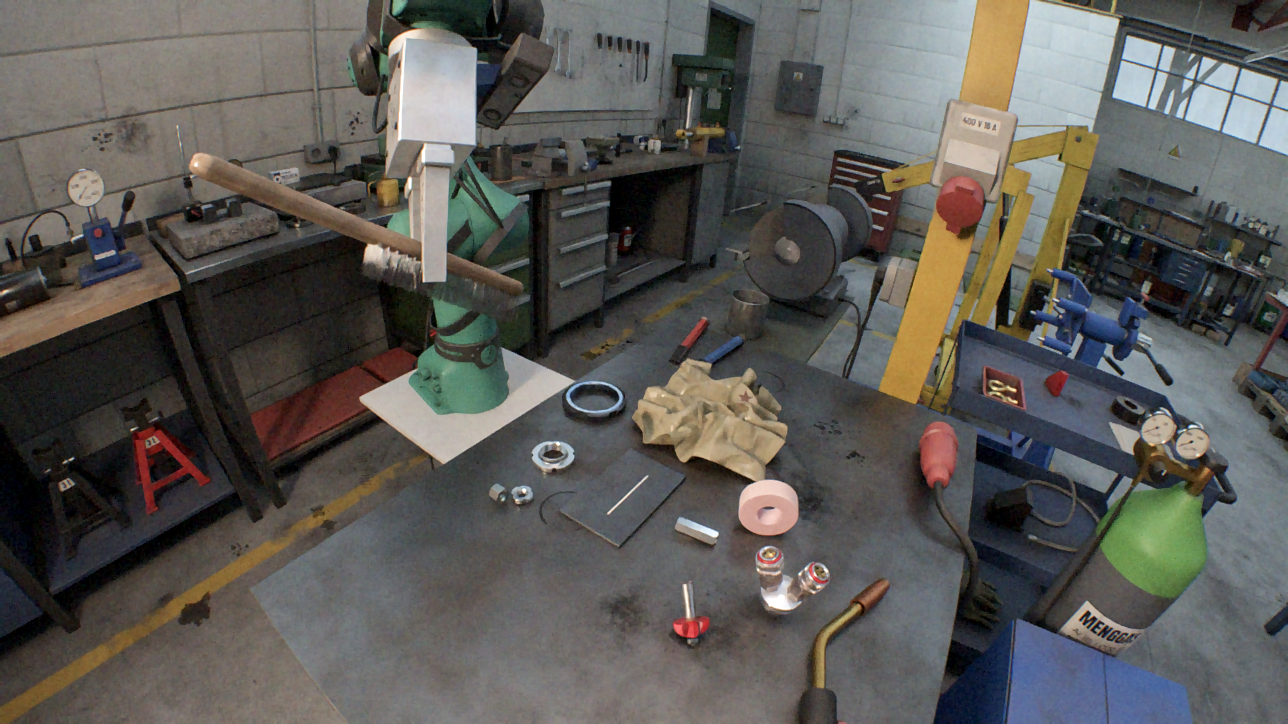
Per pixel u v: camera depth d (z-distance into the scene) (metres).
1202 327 4.185
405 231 0.732
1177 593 0.504
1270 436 2.368
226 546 1.356
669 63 3.702
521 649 0.438
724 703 0.404
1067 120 3.439
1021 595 1.275
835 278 1.336
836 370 2.706
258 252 1.208
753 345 1.014
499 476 0.642
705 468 0.688
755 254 1.160
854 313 3.440
